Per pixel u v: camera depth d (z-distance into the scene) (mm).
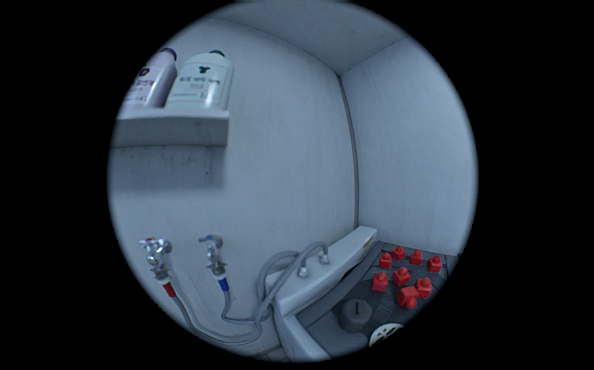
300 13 258
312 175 497
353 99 717
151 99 105
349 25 292
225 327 207
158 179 195
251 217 346
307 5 205
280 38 441
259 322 167
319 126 542
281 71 431
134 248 116
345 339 87
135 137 112
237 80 321
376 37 315
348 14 221
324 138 557
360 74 611
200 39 199
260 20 287
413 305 87
